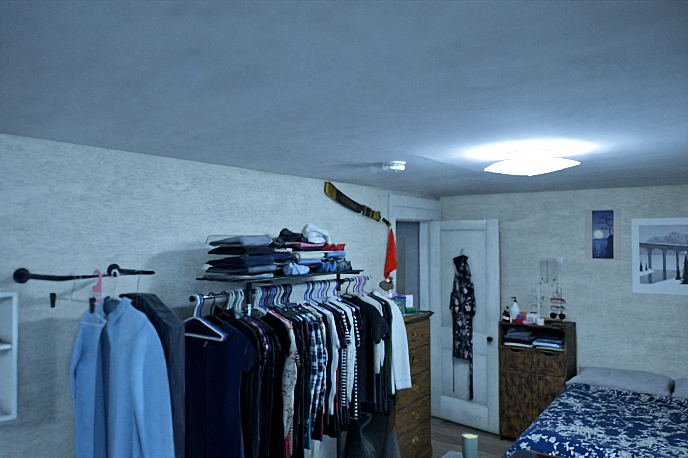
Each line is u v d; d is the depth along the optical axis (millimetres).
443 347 5326
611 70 1388
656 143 2474
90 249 2496
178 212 2908
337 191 4066
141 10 1015
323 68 1365
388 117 1923
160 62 1315
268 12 1025
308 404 3015
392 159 2955
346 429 3328
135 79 1454
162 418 2123
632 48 1227
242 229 3301
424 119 1957
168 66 1345
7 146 2209
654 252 4537
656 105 1759
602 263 4770
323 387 3100
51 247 2350
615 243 4709
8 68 1357
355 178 3894
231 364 2623
